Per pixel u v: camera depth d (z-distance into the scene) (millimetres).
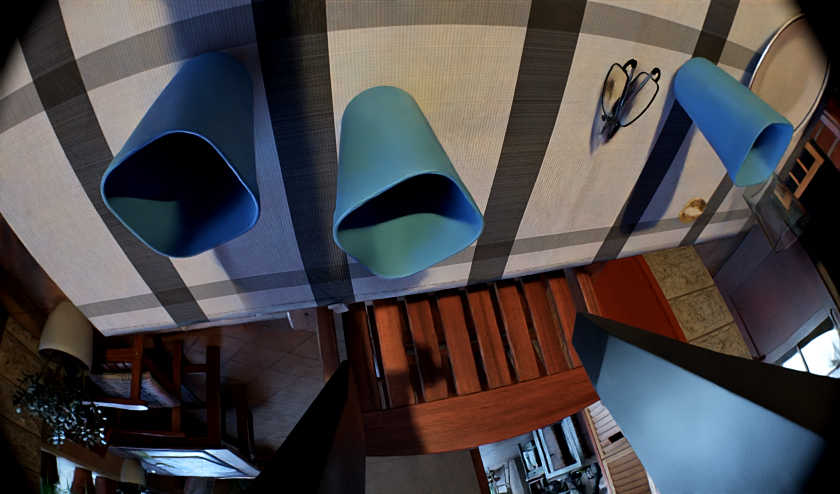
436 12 205
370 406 633
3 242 1005
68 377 1244
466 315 2049
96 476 1931
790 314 2004
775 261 2144
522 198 349
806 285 1842
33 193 208
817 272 1725
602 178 349
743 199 443
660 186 378
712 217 458
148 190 167
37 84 152
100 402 1470
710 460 52
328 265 364
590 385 690
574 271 783
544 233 397
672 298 1612
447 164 181
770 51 231
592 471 4172
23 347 1395
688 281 1658
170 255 170
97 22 145
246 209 176
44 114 169
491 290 2146
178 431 1963
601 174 345
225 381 2934
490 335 716
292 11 186
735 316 2599
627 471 1250
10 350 1265
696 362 60
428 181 244
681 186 386
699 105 242
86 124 191
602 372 85
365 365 662
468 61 236
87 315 335
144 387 1762
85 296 313
